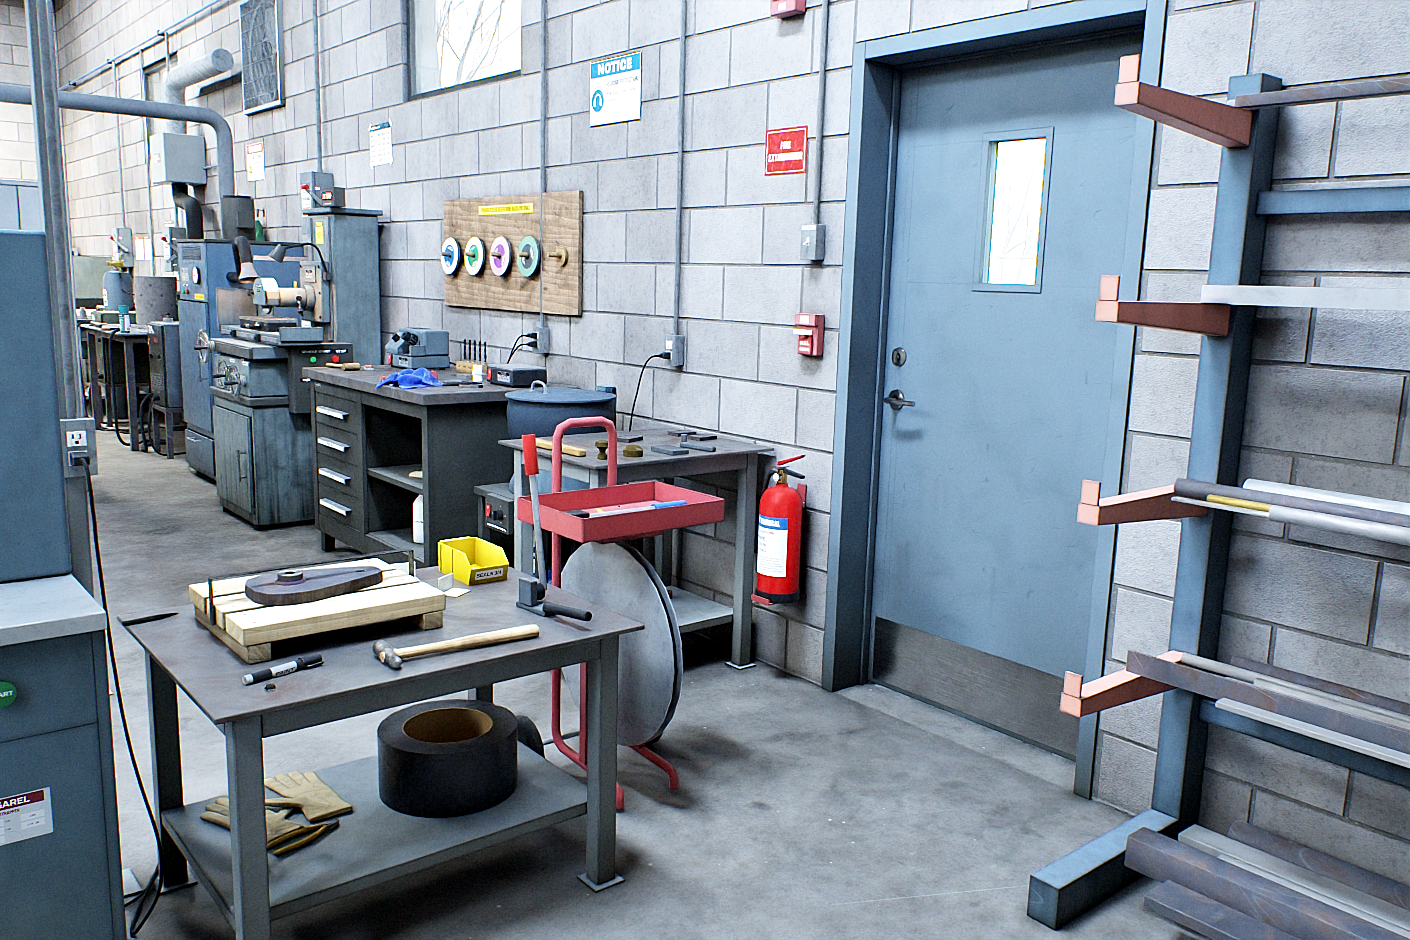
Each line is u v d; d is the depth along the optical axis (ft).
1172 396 8.938
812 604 12.392
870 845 8.950
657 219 13.924
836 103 11.433
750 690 12.249
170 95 27.591
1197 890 7.669
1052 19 9.435
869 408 11.923
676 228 13.506
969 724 11.480
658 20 13.545
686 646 13.648
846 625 12.233
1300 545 8.286
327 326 19.927
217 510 20.406
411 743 7.993
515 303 16.655
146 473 23.770
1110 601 9.545
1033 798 9.859
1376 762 7.803
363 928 7.622
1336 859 7.799
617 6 14.154
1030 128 10.301
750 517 12.665
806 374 12.129
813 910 8.001
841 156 11.448
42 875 5.838
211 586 7.223
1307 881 7.653
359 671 6.844
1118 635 9.502
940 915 7.985
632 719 9.542
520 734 9.694
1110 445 9.381
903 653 12.100
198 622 7.687
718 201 12.991
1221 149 8.119
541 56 15.472
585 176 15.055
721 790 9.835
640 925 7.753
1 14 39.011
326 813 7.870
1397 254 7.603
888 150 11.493
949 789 9.986
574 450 11.531
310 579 7.649
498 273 16.738
